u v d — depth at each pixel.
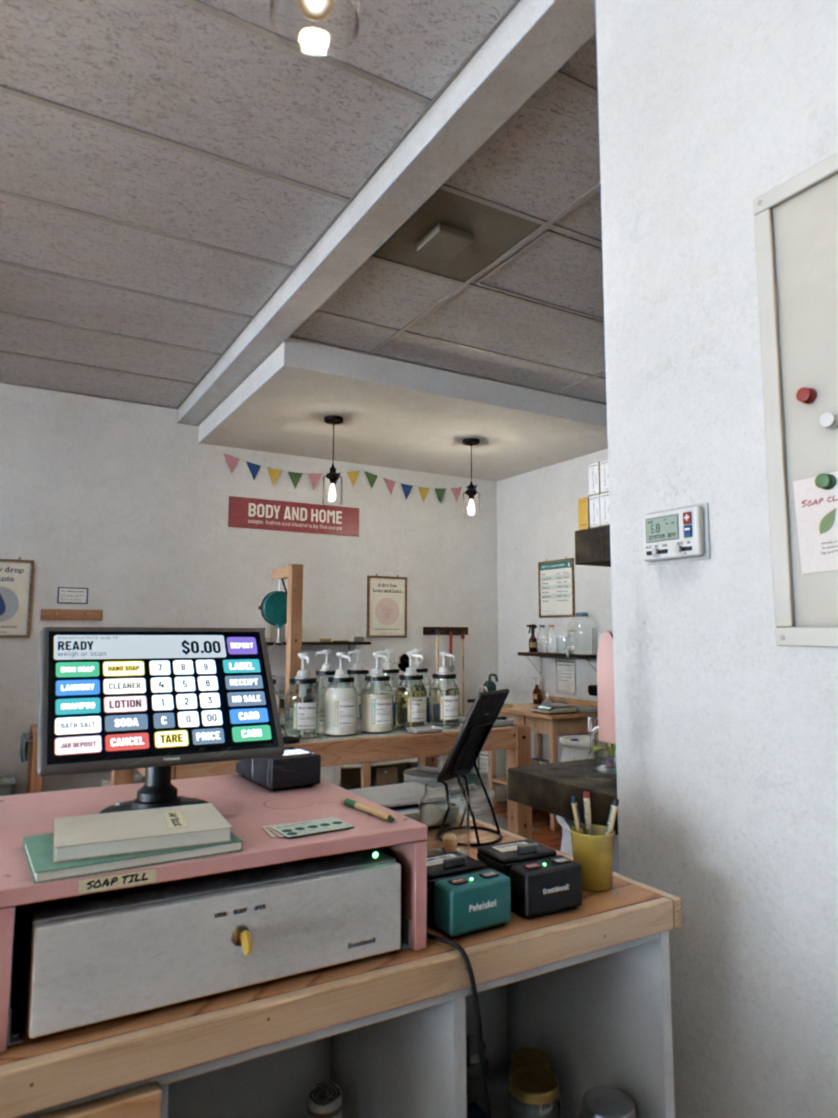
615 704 1.503
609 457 1.559
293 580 3.601
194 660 1.027
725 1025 1.243
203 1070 0.757
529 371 4.453
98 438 5.173
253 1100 1.144
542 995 1.307
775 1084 1.161
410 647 6.269
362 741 3.139
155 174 2.673
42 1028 0.709
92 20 2.003
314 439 5.409
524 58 1.983
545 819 5.473
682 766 1.351
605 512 1.823
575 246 3.011
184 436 5.477
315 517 5.938
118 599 5.138
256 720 1.010
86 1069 0.692
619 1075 1.143
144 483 5.300
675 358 1.420
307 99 2.297
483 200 2.682
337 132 2.449
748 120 1.308
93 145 2.514
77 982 0.728
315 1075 1.197
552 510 6.176
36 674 4.841
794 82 1.234
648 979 1.105
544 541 6.243
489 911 0.975
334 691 3.259
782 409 1.201
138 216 2.943
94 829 0.812
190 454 5.486
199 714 0.981
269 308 3.659
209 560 5.482
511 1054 1.371
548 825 5.303
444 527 6.558
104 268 3.365
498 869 1.075
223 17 1.982
